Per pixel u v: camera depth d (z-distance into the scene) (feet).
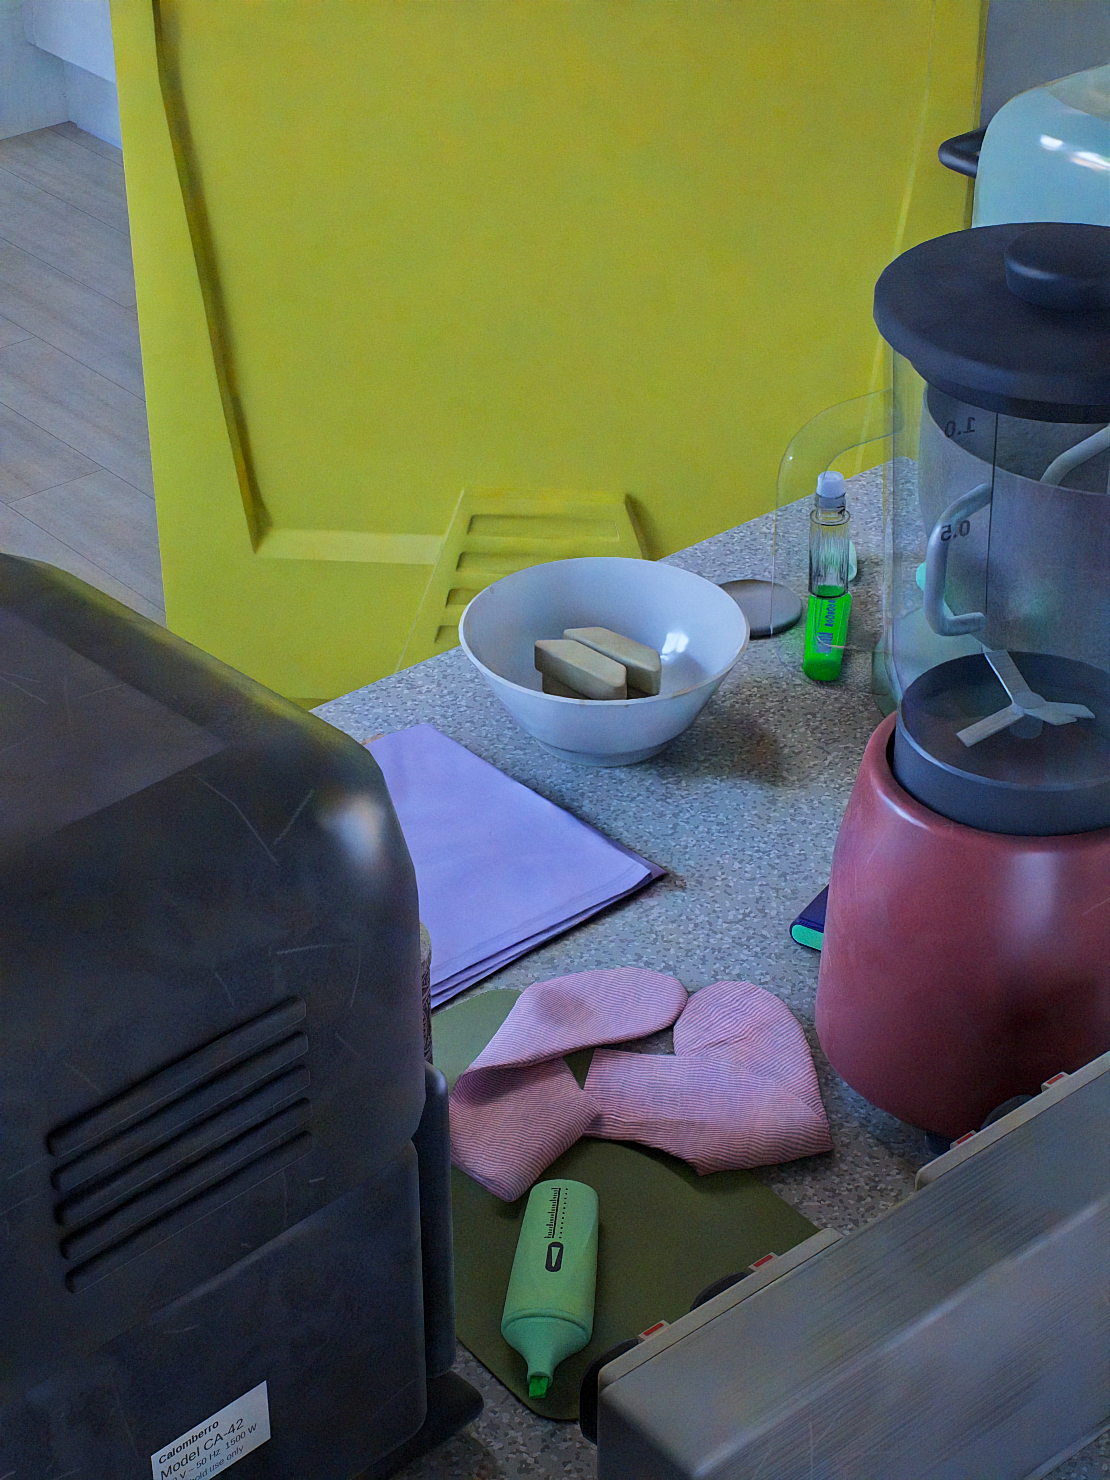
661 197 8.544
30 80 15.628
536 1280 3.825
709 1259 3.953
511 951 4.531
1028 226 3.867
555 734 4.900
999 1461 3.549
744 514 9.106
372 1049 3.206
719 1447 3.122
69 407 12.921
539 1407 3.724
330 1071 3.165
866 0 8.159
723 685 5.216
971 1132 3.686
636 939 4.576
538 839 4.769
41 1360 3.011
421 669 5.267
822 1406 3.207
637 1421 3.157
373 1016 3.185
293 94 8.472
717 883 4.702
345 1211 3.290
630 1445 3.175
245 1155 3.096
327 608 9.362
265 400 9.039
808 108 8.350
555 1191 3.982
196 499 9.182
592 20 8.265
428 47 8.355
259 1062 3.055
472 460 9.089
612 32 8.279
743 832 4.824
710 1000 4.428
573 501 9.071
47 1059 2.871
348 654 9.452
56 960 2.888
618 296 8.732
